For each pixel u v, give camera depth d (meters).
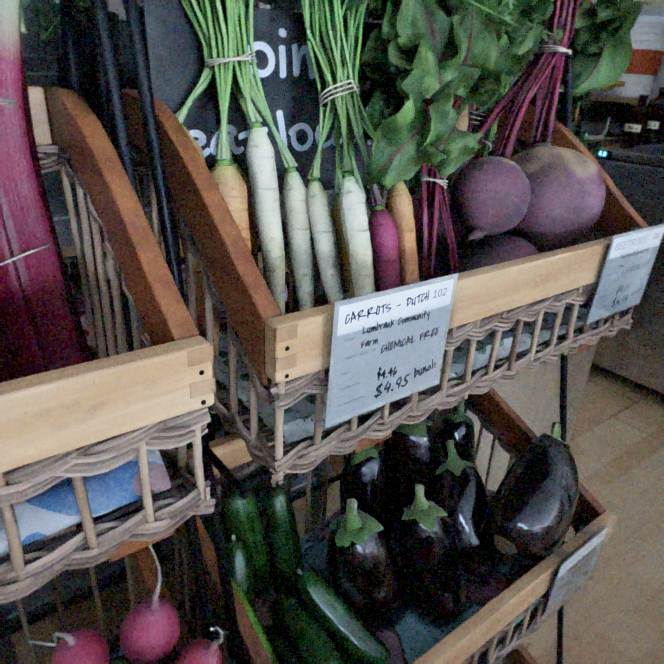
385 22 0.470
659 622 1.245
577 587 0.716
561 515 0.662
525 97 0.570
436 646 0.550
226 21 0.443
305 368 0.353
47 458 0.272
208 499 0.349
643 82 2.243
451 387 0.483
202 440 0.438
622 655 1.168
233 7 0.442
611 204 0.634
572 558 0.658
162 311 0.313
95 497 0.321
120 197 0.338
